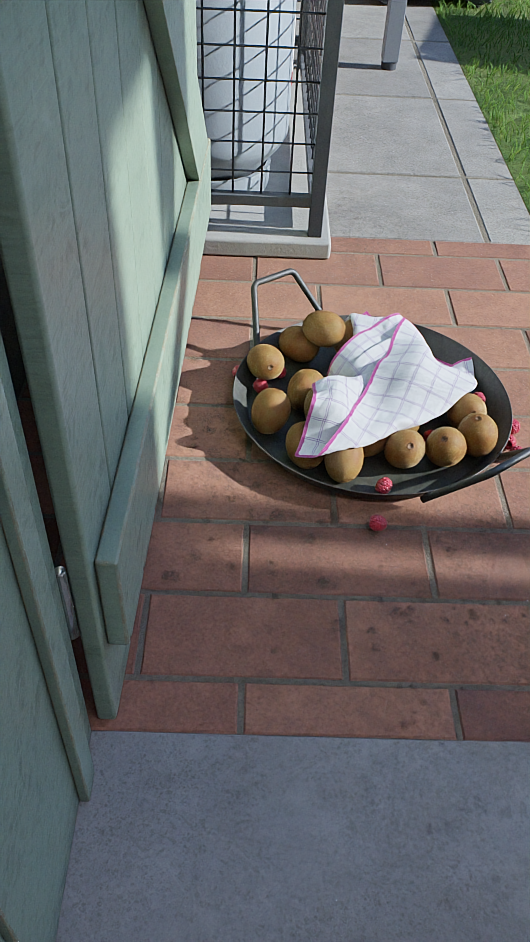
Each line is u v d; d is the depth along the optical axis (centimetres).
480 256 152.2
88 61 54.9
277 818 76.6
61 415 53.7
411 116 198.7
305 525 103.2
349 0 266.2
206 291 140.2
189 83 96.7
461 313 138.3
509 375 126.5
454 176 176.3
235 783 78.9
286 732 82.9
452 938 69.9
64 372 53.4
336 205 164.3
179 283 96.8
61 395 53.0
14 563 51.7
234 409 118.3
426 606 94.7
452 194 169.8
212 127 141.1
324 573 97.6
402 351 117.2
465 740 83.2
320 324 119.7
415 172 176.5
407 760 81.2
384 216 161.8
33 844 59.9
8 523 49.0
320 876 73.1
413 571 98.3
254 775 79.5
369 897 72.0
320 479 108.5
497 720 84.7
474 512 105.6
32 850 59.6
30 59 42.6
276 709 84.7
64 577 64.8
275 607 93.8
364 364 116.9
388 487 105.6
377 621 92.9
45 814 63.4
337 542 101.1
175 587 95.3
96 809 76.6
